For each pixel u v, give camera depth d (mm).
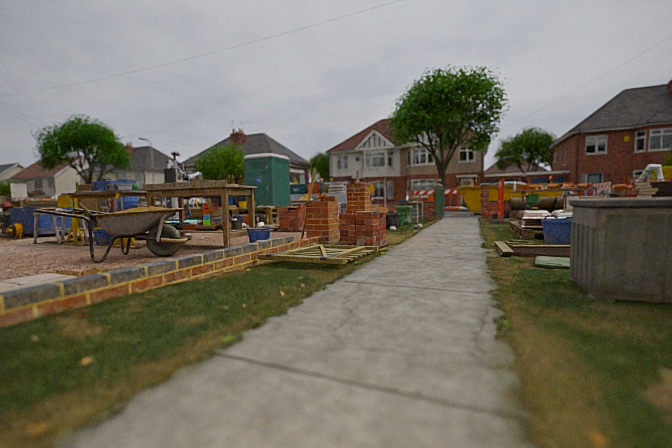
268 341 1360
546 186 8437
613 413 849
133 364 1134
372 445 770
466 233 5490
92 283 1728
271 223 8940
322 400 948
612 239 1733
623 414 848
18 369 1078
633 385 979
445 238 4857
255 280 2352
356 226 3837
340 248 3738
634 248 1700
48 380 1031
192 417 884
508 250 3231
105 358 1170
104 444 791
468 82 16136
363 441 783
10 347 1200
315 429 828
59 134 27497
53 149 28117
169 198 6561
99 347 1236
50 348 1215
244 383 1046
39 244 5172
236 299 1881
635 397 914
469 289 2084
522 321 1511
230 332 1463
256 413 896
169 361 1199
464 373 1079
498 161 46317
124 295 1853
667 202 1628
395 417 867
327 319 1601
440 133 17211
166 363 1185
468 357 1187
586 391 942
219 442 789
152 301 1812
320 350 1268
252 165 11282
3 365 1101
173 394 994
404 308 1741
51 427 838
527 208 4836
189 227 4336
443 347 1272
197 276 2383
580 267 1996
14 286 2194
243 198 12048
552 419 838
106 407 928
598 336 1328
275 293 1997
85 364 1134
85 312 1590
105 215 3285
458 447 758
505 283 2160
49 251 4323
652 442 754
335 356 1216
